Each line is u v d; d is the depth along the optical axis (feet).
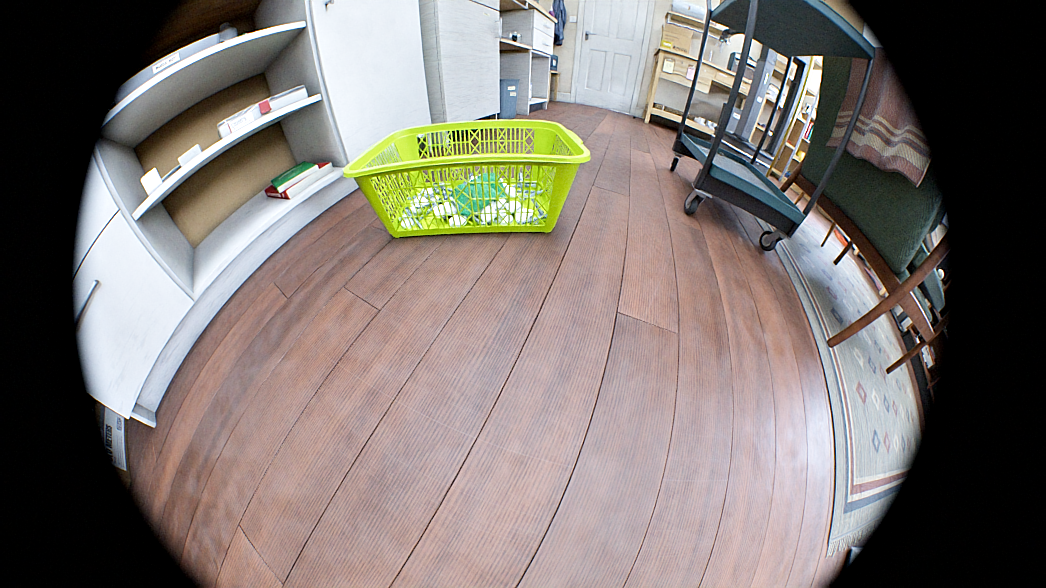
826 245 2.160
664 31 4.025
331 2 0.695
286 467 0.587
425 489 0.665
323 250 1.590
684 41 3.943
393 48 1.602
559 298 1.300
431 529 0.555
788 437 0.592
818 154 1.005
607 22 5.188
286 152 2.122
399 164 1.078
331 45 1.047
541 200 1.993
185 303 0.704
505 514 0.618
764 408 0.754
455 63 2.344
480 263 1.479
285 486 0.523
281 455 0.617
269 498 0.447
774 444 0.601
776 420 0.686
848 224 0.789
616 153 3.213
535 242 1.620
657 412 0.860
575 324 1.188
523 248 1.576
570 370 1.023
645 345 1.094
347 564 0.366
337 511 0.526
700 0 2.760
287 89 1.351
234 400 0.710
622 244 1.635
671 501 0.581
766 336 1.060
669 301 1.285
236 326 1.044
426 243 1.612
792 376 0.828
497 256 1.521
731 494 0.518
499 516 0.612
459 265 1.466
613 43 5.782
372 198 1.295
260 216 1.448
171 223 0.796
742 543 0.318
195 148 0.567
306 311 1.190
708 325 1.155
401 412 0.871
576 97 8.205
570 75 7.542
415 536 0.525
